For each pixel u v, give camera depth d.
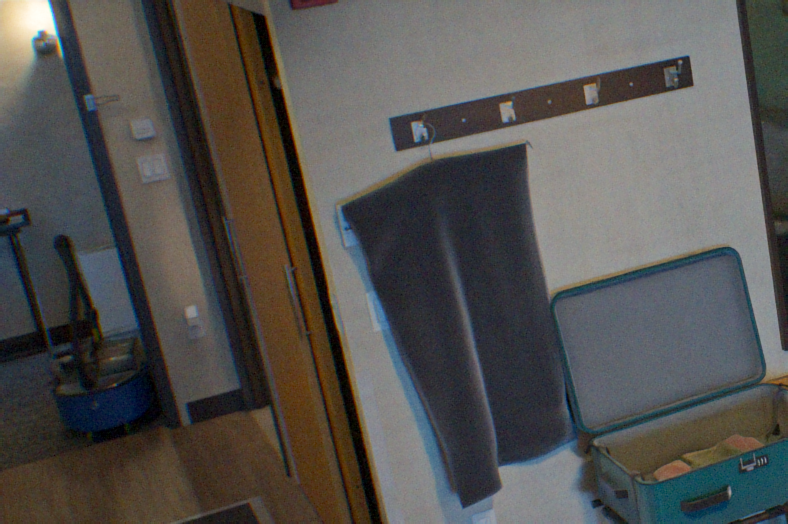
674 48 4.486
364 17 4.051
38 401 7.637
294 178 5.269
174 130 6.722
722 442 4.564
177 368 6.964
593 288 4.523
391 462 4.374
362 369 4.271
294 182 5.074
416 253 4.167
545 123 4.354
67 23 6.417
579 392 4.511
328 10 4.004
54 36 8.055
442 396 4.267
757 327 4.840
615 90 4.410
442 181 4.155
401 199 4.111
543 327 4.420
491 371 4.399
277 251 5.050
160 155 6.714
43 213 8.345
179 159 6.760
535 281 4.375
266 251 5.260
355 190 4.146
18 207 8.280
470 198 4.204
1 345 8.321
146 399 7.086
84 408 6.864
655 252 4.612
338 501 5.348
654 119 4.509
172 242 6.827
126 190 6.687
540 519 4.639
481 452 4.334
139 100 6.628
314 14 3.990
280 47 3.969
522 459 4.532
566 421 4.530
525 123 4.327
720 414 4.660
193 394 7.025
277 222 5.028
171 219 6.803
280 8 3.947
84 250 8.467
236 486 6.278
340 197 4.131
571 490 4.665
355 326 4.233
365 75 4.087
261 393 7.104
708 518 4.227
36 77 8.175
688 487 4.174
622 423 4.526
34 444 7.056
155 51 6.567
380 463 4.357
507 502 4.574
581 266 4.509
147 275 6.810
